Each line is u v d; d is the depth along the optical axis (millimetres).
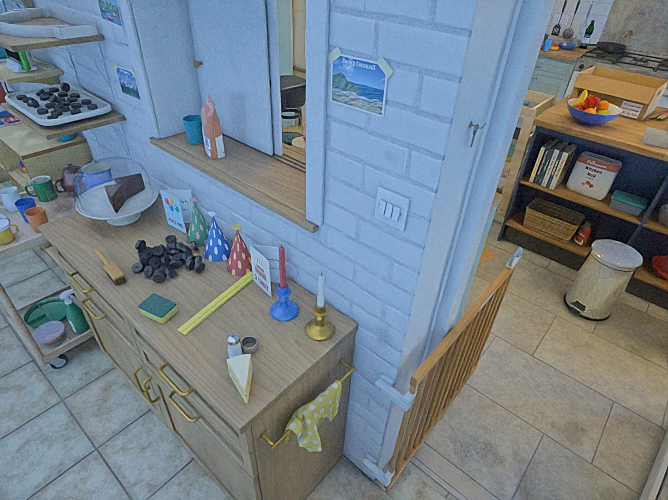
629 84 2490
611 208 2492
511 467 1743
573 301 2470
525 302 2540
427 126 815
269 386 1068
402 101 827
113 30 1464
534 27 786
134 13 1324
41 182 1922
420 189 892
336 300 1285
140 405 1898
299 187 1324
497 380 2084
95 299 1546
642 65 3600
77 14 1587
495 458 1771
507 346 2260
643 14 3860
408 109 828
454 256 1148
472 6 667
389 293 1109
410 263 1007
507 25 791
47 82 1981
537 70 4106
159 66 1455
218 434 1231
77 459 1697
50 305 2188
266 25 1264
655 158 2205
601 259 2245
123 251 1478
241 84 1429
